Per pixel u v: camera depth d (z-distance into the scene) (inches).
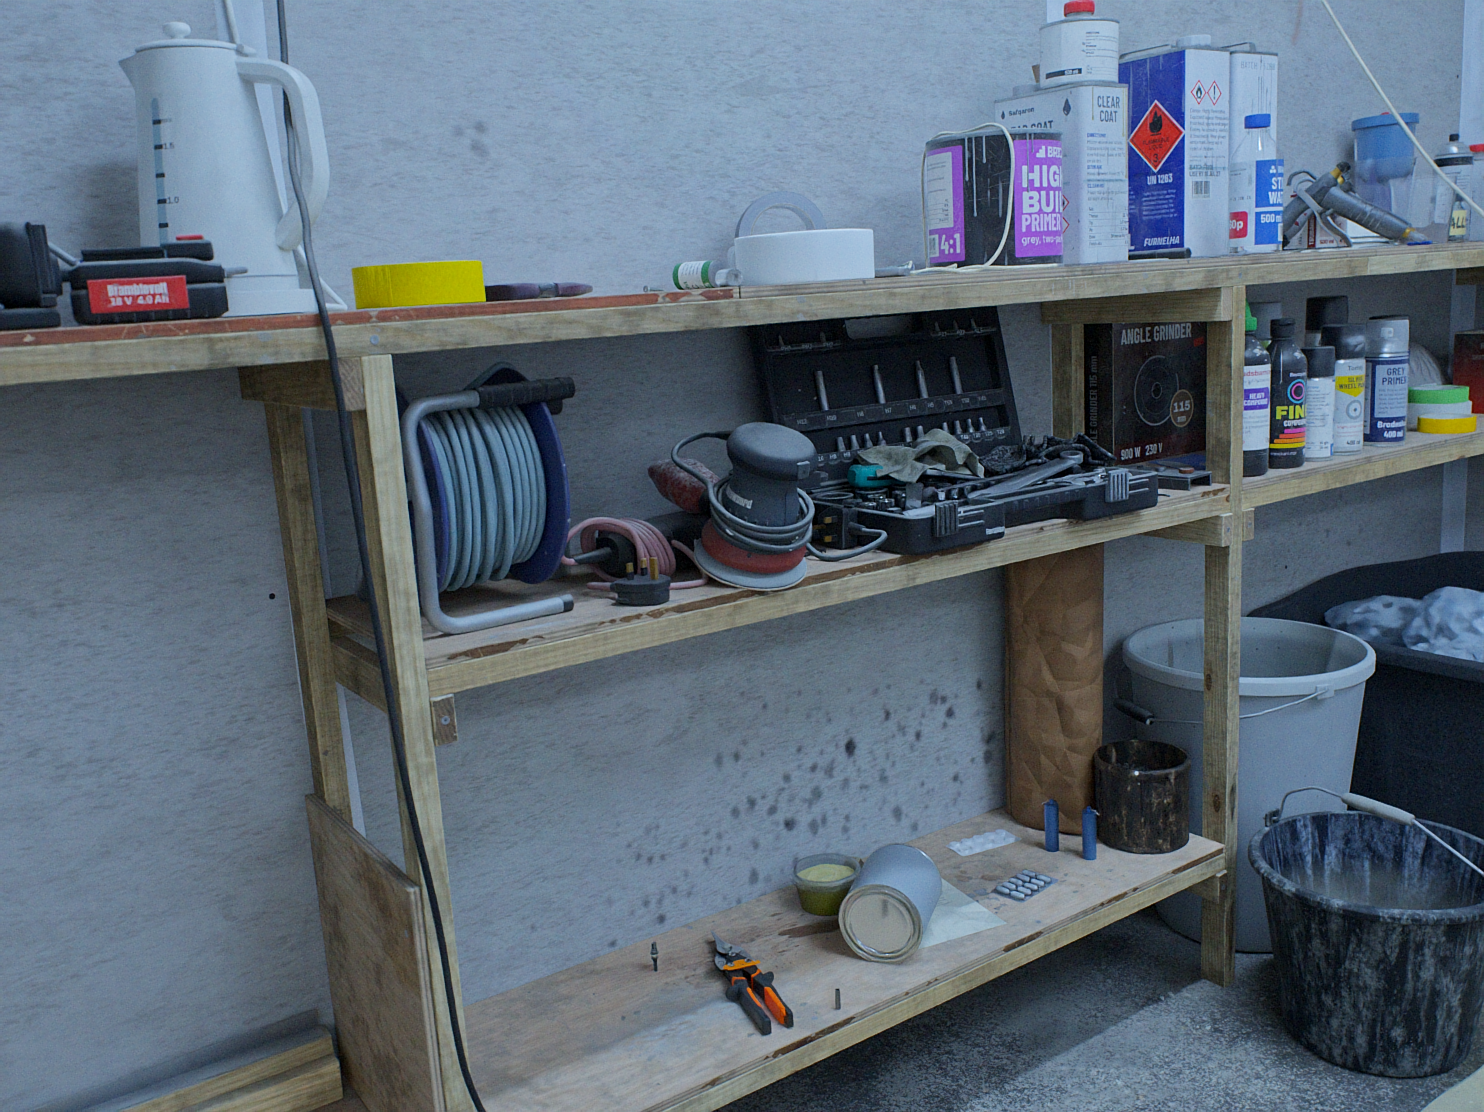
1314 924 68.07
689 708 69.19
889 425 70.64
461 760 62.15
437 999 48.79
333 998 59.42
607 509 64.87
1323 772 78.44
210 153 46.89
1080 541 65.78
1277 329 75.63
